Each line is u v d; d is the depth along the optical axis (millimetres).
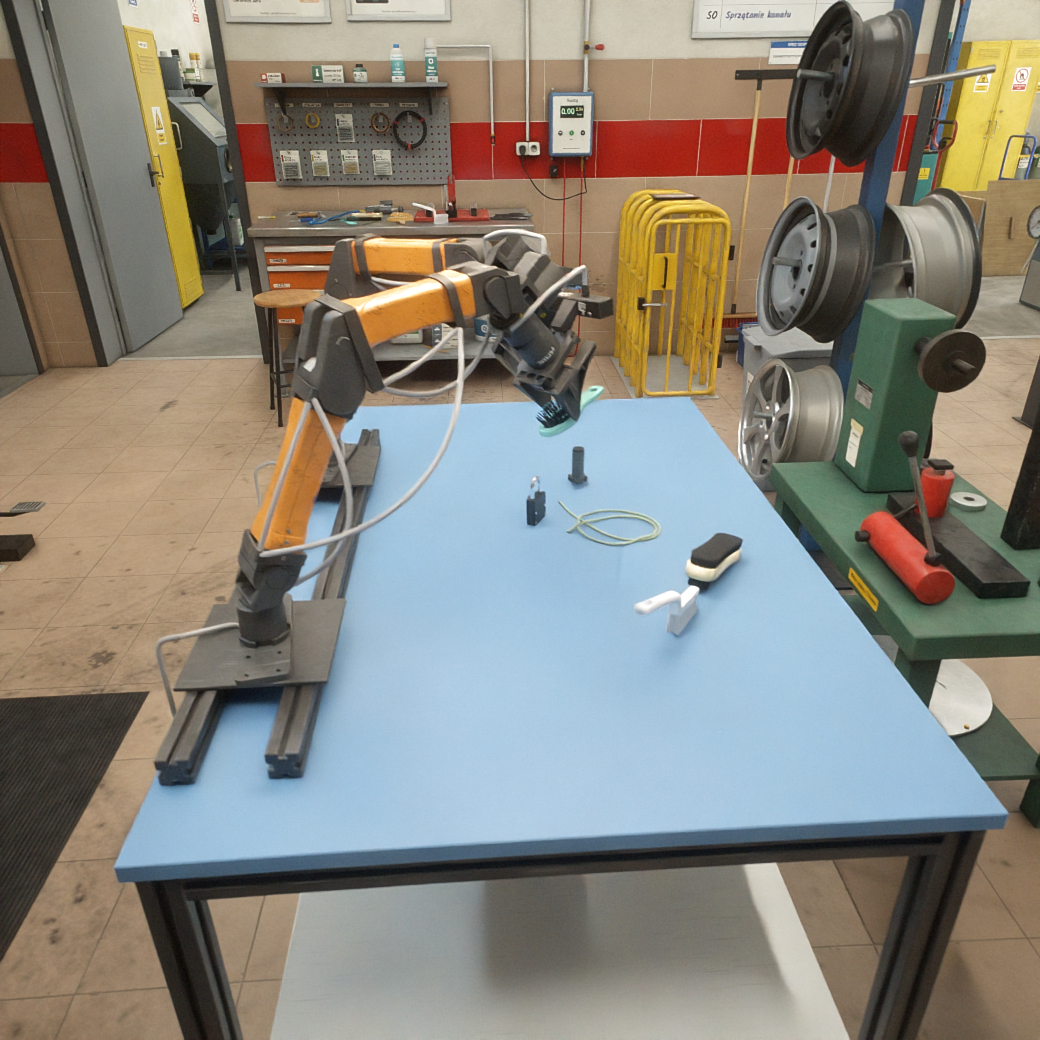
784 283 2599
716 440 1911
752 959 1335
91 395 4618
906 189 4896
